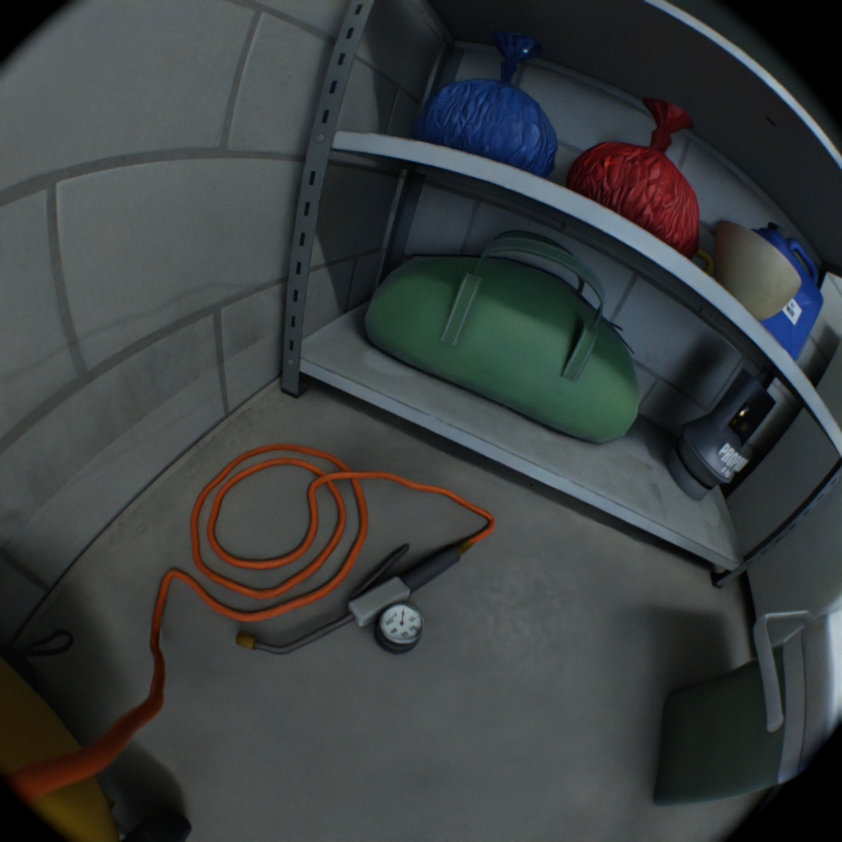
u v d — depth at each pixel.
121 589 0.295
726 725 0.138
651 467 0.621
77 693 0.162
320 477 0.504
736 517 0.639
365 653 0.342
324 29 0.227
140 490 0.405
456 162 0.318
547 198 0.306
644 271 0.625
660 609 0.446
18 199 0.090
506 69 0.324
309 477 0.524
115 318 0.267
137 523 0.371
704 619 0.427
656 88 0.265
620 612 0.438
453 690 0.322
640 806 0.135
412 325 0.573
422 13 0.316
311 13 0.186
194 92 0.180
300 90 0.297
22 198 0.093
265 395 0.640
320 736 0.249
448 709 0.301
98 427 0.296
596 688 0.329
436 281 0.556
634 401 0.530
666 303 0.639
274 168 0.369
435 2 0.256
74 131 0.099
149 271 0.283
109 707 0.174
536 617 0.419
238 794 0.160
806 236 0.255
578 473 0.538
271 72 0.236
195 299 0.376
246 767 0.192
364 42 0.300
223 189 0.315
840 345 0.273
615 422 0.540
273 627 0.338
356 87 0.380
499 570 0.473
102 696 0.180
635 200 0.324
